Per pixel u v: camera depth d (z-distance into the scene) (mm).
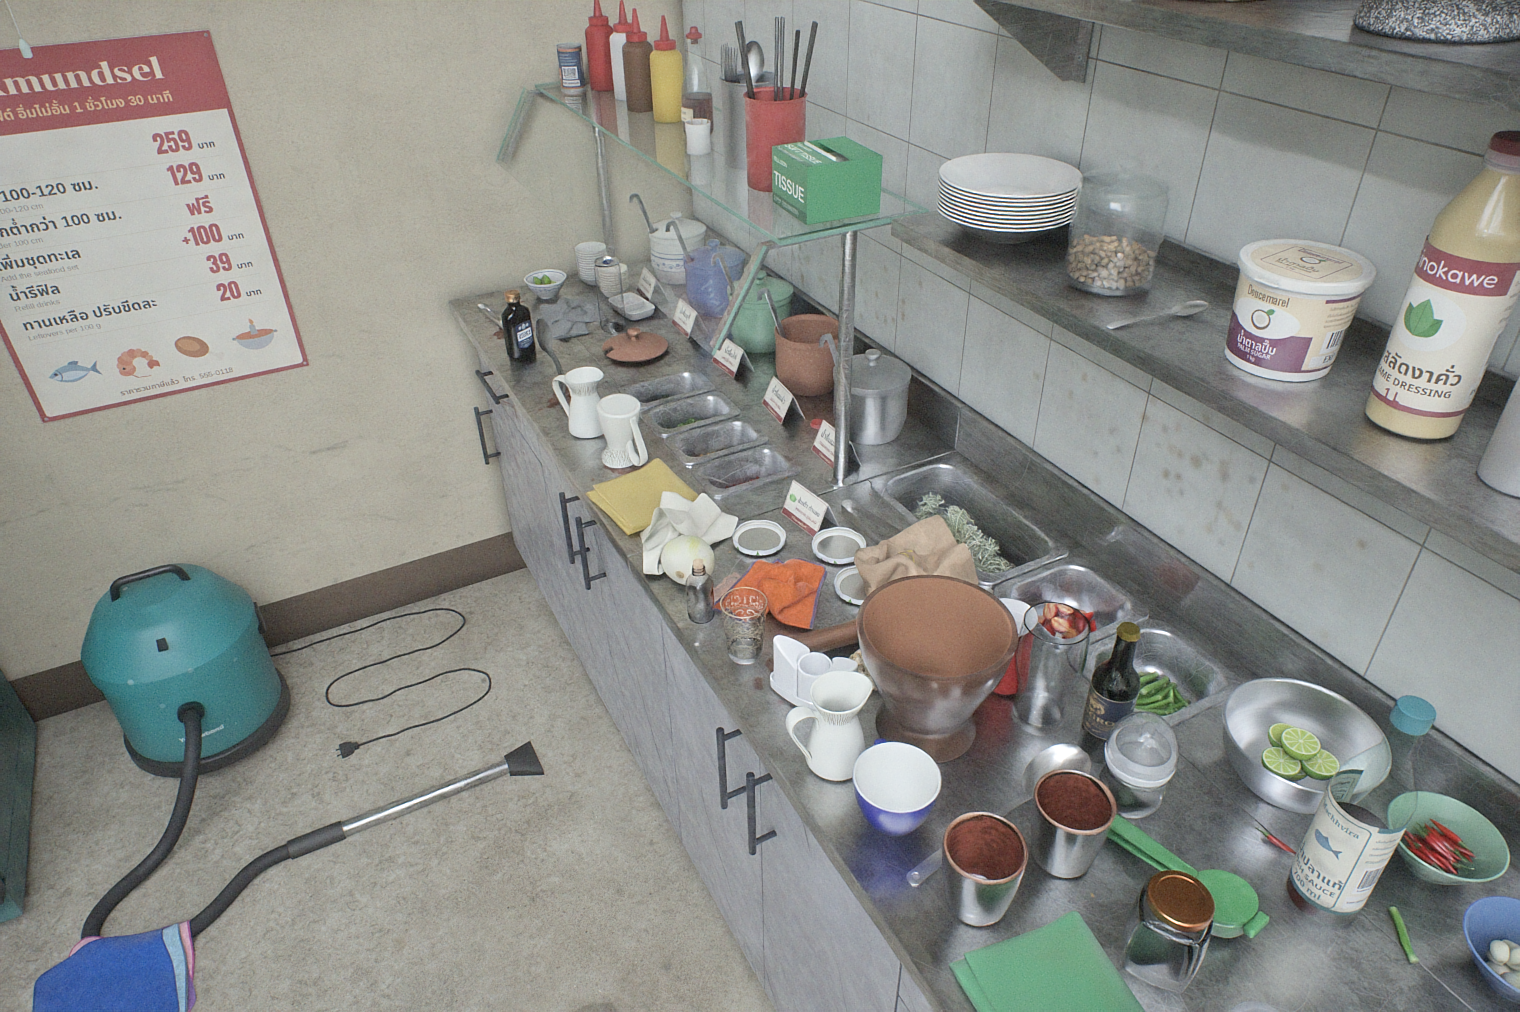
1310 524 1232
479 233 2389
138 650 2092
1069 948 1025
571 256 2527
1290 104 1104
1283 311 995
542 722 2446
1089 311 1182
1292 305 987
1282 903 1080
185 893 2074
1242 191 1186
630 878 2088
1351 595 1209
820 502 1617
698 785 1786
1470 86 746
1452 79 755
